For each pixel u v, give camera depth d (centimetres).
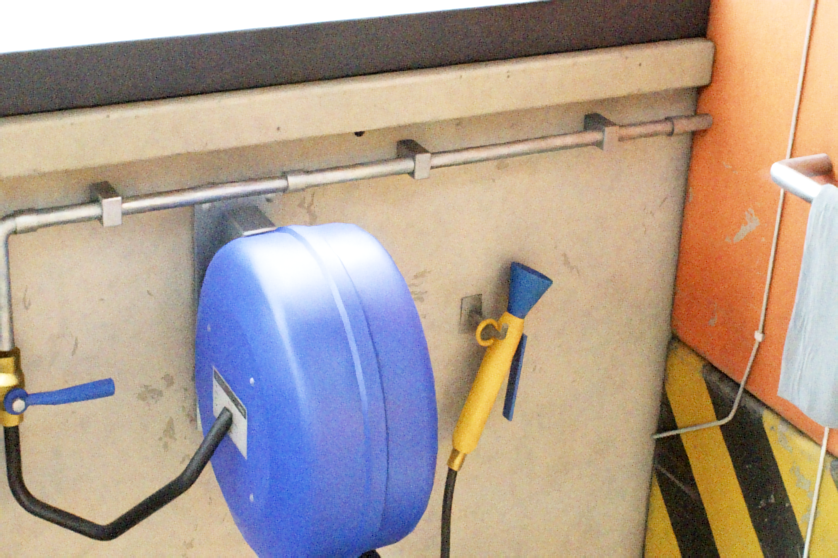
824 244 155.4
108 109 147.9
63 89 145.8
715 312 187.2
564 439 195.7
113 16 153.8
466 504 191.7
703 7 179.5
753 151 176.6
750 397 184.4
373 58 160.8
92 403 161.1
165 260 159.2
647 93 181.9
